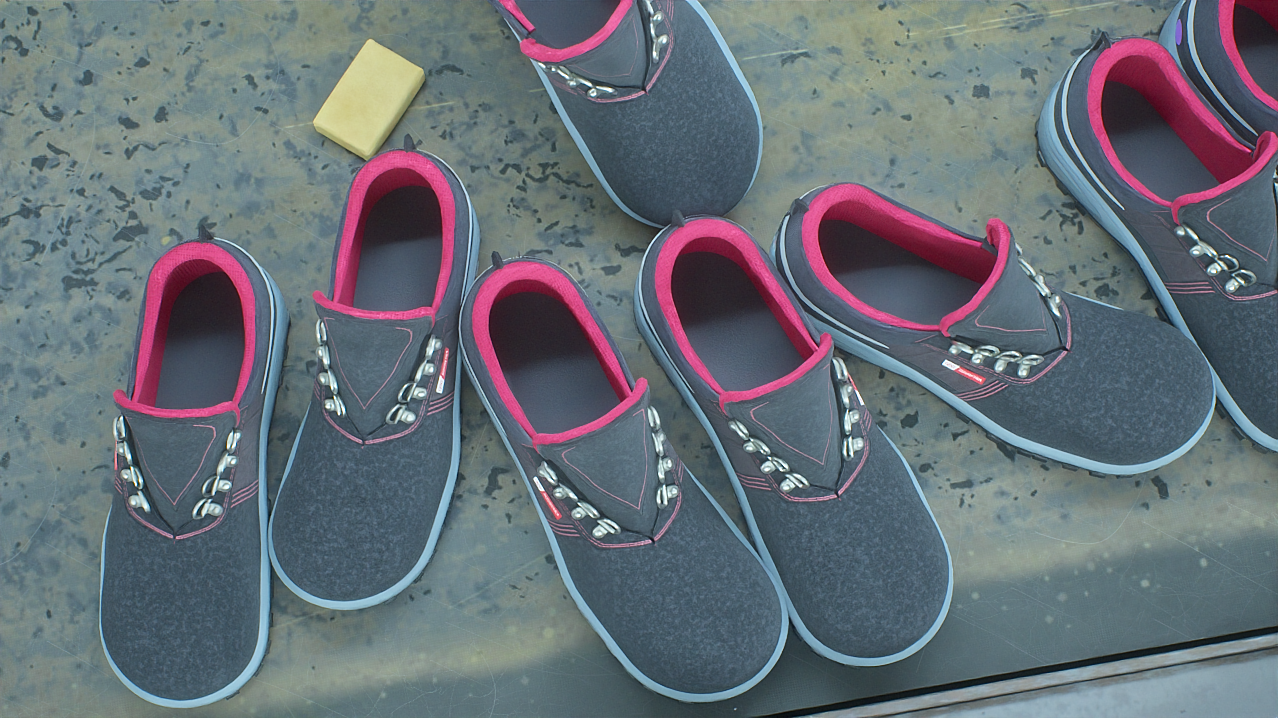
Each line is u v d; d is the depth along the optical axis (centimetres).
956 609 144.1
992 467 146.0
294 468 140.2
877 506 138.0
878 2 152.3
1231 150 142.4
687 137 141.1
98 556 144.6
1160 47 139.7
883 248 145.9
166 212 149.2
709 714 142.7
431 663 143.3
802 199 139.2
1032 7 152.3
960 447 146.3
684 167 141.8
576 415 143.6
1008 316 134.4
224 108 150.6
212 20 151.9
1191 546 145.0
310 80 151.0
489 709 142.7
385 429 138.3
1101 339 140.3
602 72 133.3
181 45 151.5
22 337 147.4
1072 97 140.7
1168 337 141.1
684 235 135.9
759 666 137.6
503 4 134.0
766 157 150.1
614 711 142.8
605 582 137.6
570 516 136.3
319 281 148.3
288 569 138.8
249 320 138.0
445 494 142.5
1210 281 140.1
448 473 142.3
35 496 145.3
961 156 150.2
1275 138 134.2
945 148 150.3
